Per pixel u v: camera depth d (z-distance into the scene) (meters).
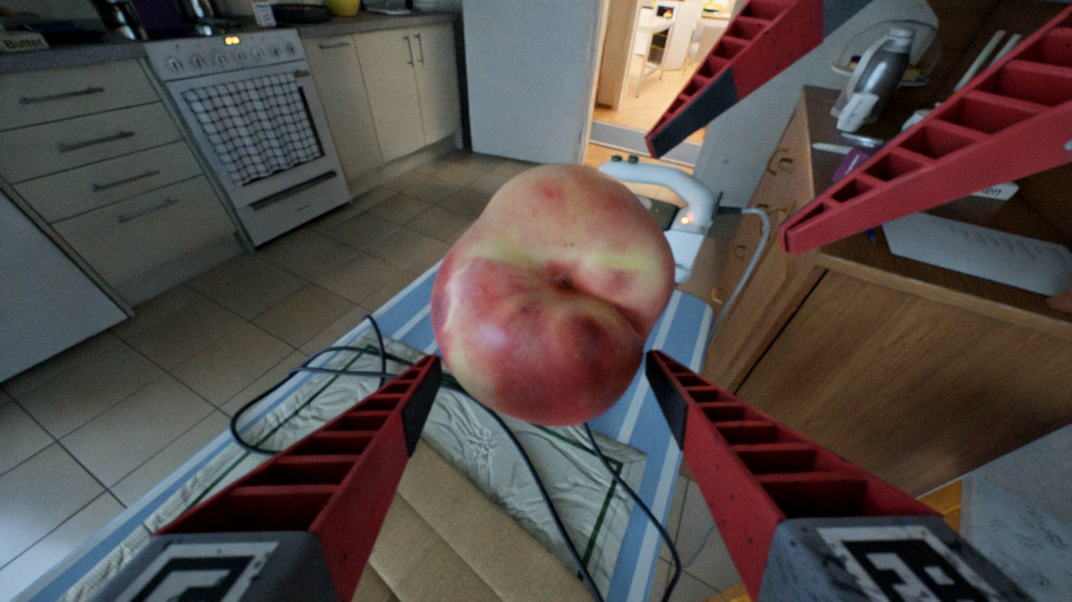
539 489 0.304
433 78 2.535
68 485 1.069
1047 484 0.595
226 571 0.056
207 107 1.442
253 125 1.611
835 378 0.741
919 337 0.624
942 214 0.743
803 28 0.138
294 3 1.889
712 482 0.086
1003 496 0.365
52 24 1.328
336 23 1.836
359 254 1.950
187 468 0.303
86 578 0.248
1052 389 0.579
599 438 0.344
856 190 0.097
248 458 0.312
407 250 2.002
